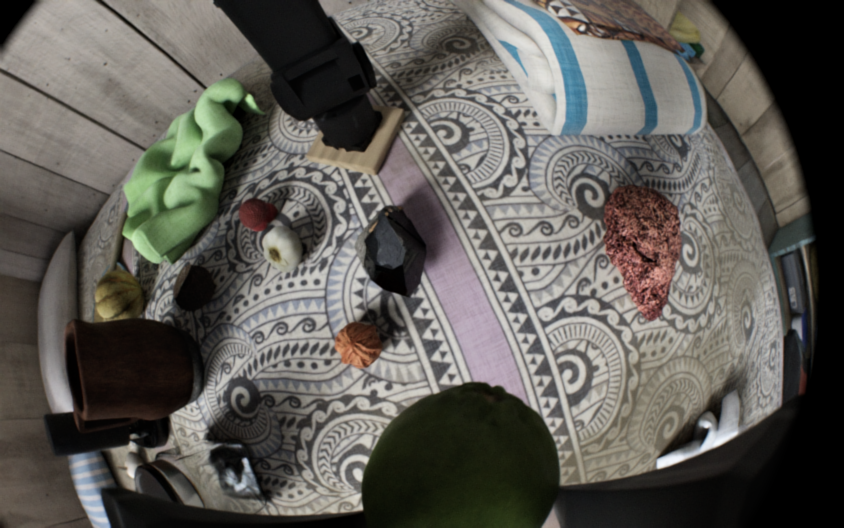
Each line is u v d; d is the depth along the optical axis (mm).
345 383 273
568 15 140
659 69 130
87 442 199
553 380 223
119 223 422
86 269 509
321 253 298
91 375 165
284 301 305
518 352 237
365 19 346
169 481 178
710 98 441
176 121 342
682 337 175
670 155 194
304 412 284
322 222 303
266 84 375
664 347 184
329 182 310
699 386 156
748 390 106
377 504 60
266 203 306
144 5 190
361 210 292
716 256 163
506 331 242
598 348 213
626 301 206
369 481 68
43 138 250
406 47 312
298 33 126
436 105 291
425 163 282
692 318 173
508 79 267
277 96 183
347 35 346
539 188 247
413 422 70
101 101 316
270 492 280
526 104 259
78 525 307
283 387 293
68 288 470
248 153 357
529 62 216
